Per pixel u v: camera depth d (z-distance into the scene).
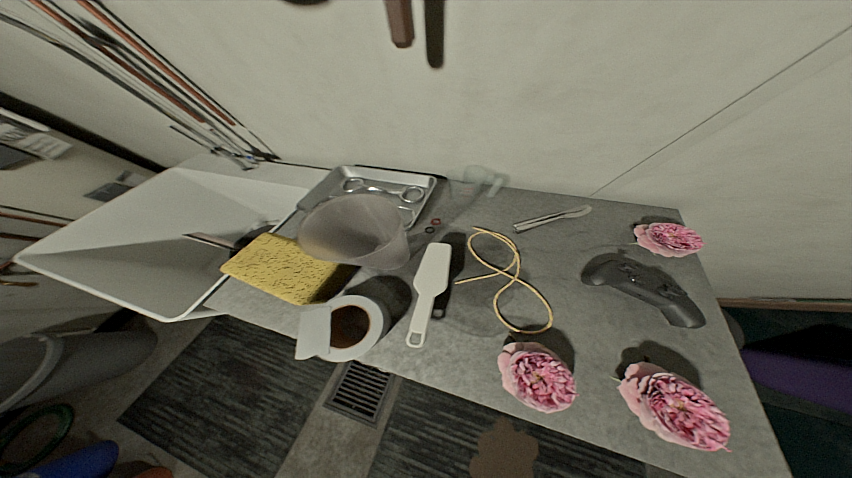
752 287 0.609
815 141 0.210
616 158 0.288
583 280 0.272
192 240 0.631
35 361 0.859
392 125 0.332
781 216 0.317
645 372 0.211
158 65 0.307
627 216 0.354
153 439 0.820
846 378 0.624
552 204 0.381
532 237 0.340
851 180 0.239
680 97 0.202
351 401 0.860
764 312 0.960
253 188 0.551
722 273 0.567
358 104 0.307
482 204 0.393
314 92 0.306
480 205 0.391
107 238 0.481
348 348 0.218
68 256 0.440
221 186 0.611
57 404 0.911
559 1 0.161
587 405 0.212
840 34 0.143
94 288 0.338
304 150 0.476
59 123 0.700
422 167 0.426
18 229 0.765
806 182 0.254
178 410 0.871
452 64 0.223
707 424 0.174
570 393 0.191
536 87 0.225
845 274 0.426
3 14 0.224
